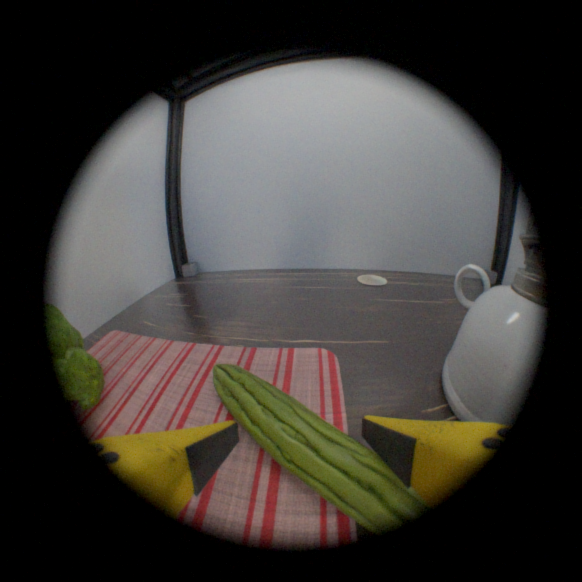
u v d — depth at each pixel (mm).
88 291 193
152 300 335
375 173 323
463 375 81
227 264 486
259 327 226
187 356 171
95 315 211
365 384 134
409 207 339
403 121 232
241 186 389
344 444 61
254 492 56
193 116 288
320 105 257
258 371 156
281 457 61
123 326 228
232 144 336
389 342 179
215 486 56
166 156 323
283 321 237
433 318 208
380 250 400
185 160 362
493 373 54
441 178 276
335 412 112
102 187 178
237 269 487
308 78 215
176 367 153
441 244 353
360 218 379
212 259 488
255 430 74
